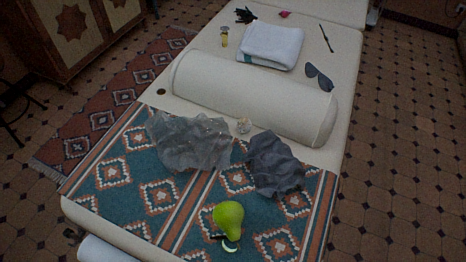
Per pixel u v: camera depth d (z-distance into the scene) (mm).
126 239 583
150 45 2188
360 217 1375
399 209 1410
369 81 2061
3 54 1577
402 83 2075
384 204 1426
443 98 1999
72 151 1521
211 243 588
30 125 1628
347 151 1634
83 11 1639
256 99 760
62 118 1677
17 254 1157
